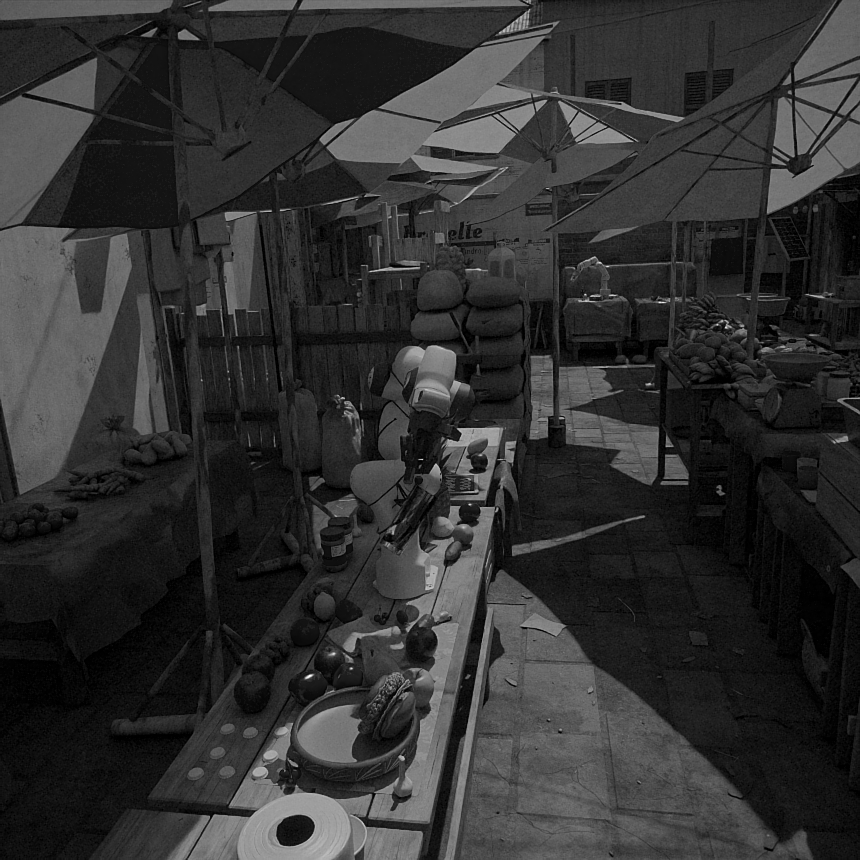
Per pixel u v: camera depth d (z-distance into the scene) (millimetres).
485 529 2530
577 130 6103
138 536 3180
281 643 1774
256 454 6249
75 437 5024
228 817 1266
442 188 10022
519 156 6560
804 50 3260
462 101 3839
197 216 3687
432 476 2002
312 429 5673
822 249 10352
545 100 5724
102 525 3066
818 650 2904
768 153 3873
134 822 1268
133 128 2794
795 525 2583
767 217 10816
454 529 2399
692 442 3968
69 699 2917
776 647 3023
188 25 2486
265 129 3171
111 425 4692
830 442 2368
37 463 4652
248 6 2485
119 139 2794
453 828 1768
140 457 3917
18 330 4498
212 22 2524
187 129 3023
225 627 2669
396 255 6840
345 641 1839
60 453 4870
